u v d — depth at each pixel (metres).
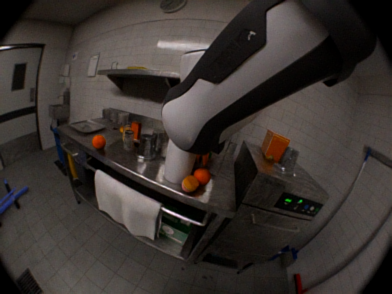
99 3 0.625
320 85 0.614
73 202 1.017
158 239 0.854
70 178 0.895
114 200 0.520
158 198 1.277
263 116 0.870
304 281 0.461
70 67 1.245
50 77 1.134
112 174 1.387
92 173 1.298
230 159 0.934
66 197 1.016
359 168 0.436
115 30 0.895
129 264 0.730
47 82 1.119
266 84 0.059
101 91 1.202
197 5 0.651
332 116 0.648
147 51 0.925
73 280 0.359
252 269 0.854
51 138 1.619
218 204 0.468
